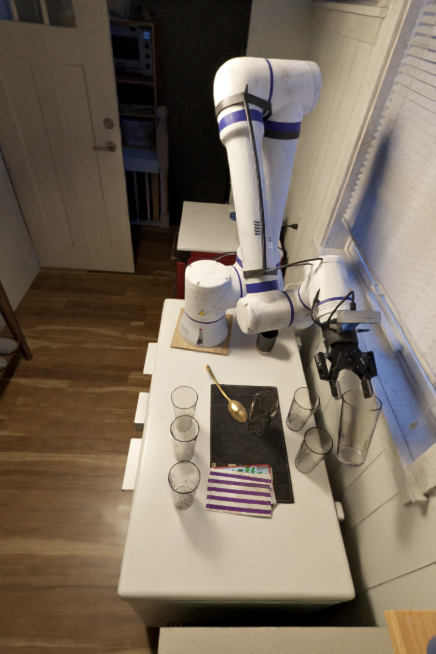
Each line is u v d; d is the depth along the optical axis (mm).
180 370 1229
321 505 940
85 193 2503
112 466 1805
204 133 4581
